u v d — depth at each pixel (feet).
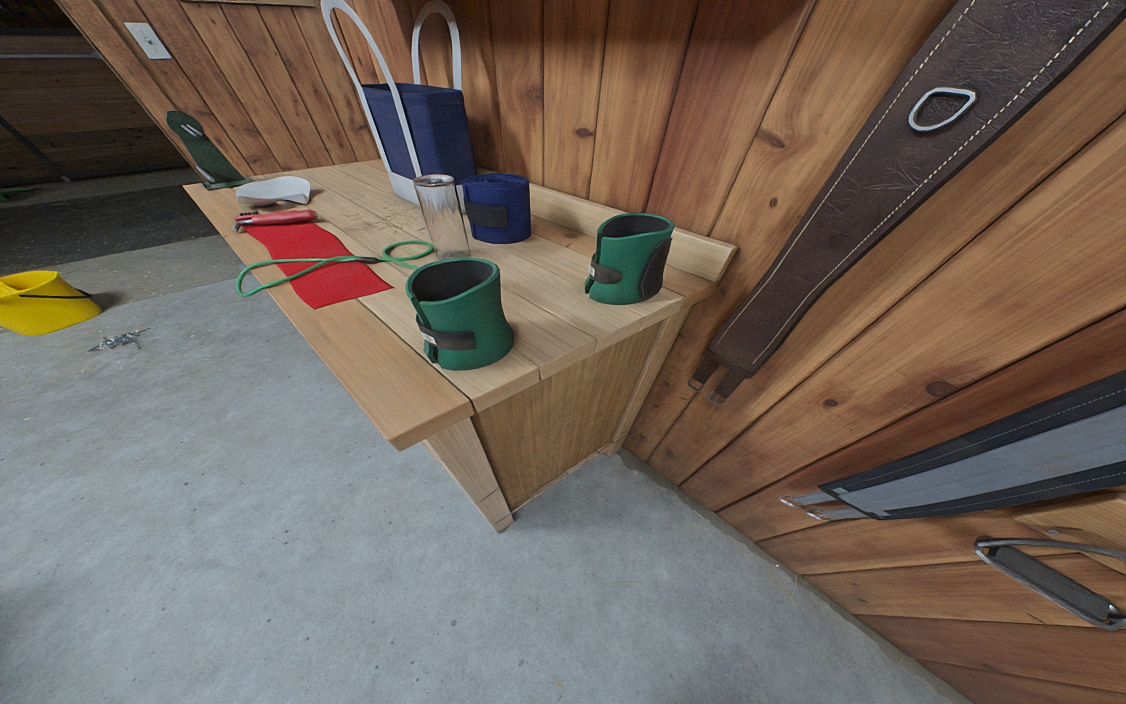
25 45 9.529
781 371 1.942
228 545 3.269
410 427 1.123
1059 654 1.802
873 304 1.439
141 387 4.751
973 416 1.432
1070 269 1.034
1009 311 1.176
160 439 4.134
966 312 1.253
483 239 2.158
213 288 6.666
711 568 3.153
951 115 0.895
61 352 5.272
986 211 1.080
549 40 1.724
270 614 2.878
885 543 2.165
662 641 2.764
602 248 1.462
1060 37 0.733
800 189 1.376
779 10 1.128
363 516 3.478
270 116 5.530
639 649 2.727
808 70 1.163
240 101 5.241
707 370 2.108
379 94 2.064
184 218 9.284
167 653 2.690
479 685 2.568
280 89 5.387
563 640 2.765
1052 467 1.183
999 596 1.842
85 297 5.748
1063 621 1.684
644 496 3.651
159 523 3.414
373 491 3.672
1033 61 0.770
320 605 2.926
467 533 3.364
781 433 2.217
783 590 3.029
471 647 2.729
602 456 4.003
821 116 1.208
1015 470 1.268
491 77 2.117
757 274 1.704
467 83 2.288
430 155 2.148
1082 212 0.960
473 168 2.342
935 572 2.035
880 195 1.077
